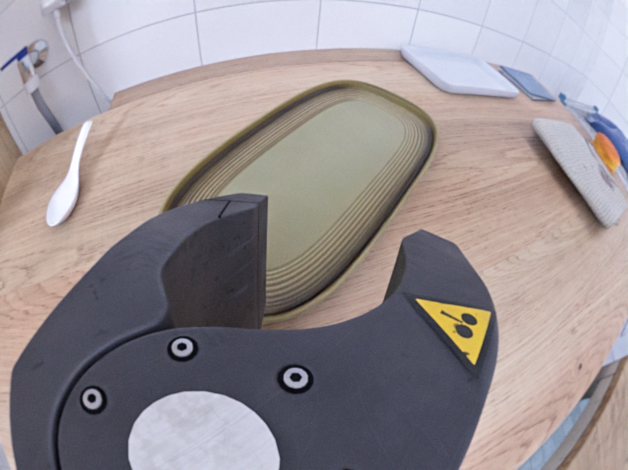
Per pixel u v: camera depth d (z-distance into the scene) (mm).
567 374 179
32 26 159
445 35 468
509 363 191
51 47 222
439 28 450
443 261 73
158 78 378
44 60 227
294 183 259
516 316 214
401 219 260
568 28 423
